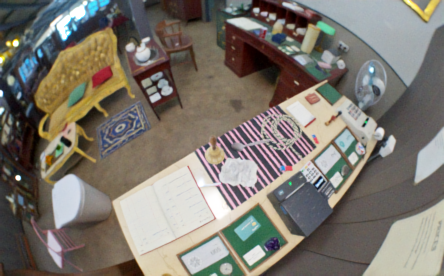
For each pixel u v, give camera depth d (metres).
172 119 1.810
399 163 0.341
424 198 0.113
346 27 0.979
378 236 0.214
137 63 1.170
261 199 0.568
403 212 0.178
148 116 1.833
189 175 0.588
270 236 0.501
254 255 0.472
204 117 1.824
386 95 0.997
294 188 0.482
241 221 0.526
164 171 0.608
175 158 1.595
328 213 0.419
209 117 1.825
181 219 0.513
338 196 0.565
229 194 0.574
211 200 0.564
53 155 1.081
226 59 2.172
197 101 1.935
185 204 0.538
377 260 0.153
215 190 0.581
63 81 1.267
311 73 1.131
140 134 1.712
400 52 0.541
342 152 0.640
